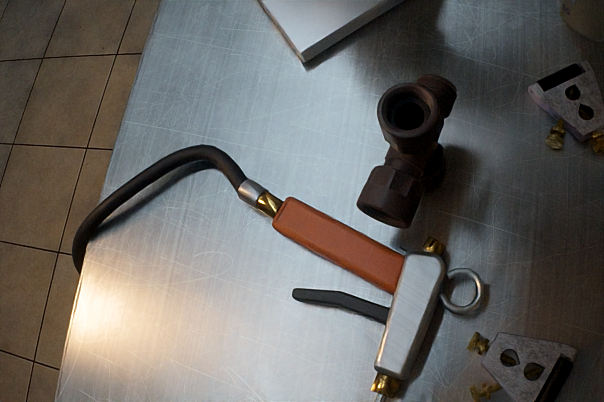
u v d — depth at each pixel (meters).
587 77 0.364
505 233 0.360
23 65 1.783
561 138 0.357
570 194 0.355
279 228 0.383
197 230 0.418
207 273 0.406
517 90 0.386
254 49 0.454
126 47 1.670
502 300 0.348
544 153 0.368
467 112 0.391
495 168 0.374
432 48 0.414
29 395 1.403
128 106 0.471
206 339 0.391
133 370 0.398
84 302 0.426
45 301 1.476
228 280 0.400
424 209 0.379
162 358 0.395
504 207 0.365
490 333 0.343
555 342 0.321
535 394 0.315
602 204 0.347
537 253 0.350
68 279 1.475
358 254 0.361
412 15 0.427
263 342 0.380
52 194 1.576
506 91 0.388
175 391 0.385
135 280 0.419
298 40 0.429
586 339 0.325
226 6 0.477
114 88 1.631
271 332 0.381
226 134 0.437
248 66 0.451
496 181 0.371
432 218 0.376
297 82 0.434
